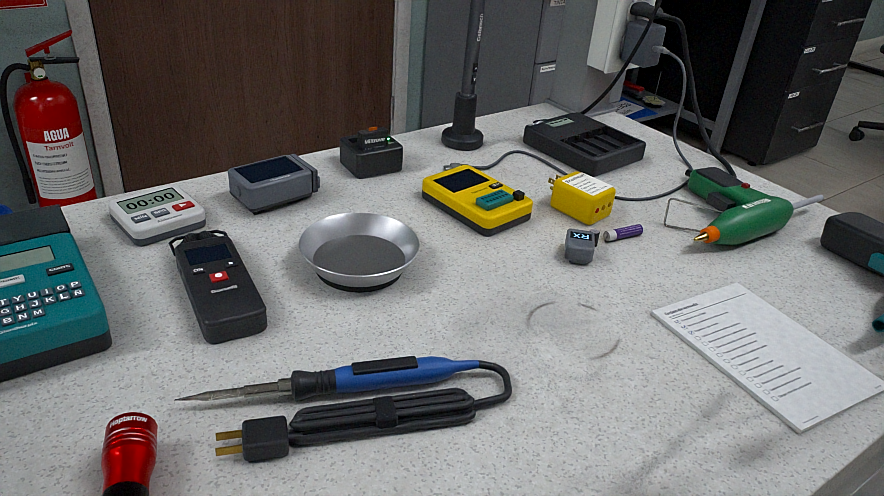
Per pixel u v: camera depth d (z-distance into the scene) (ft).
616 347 1.845
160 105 6.888
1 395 1.557
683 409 1.669
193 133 7.220
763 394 1.713
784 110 9.262
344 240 2.138
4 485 1.364
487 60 7.492
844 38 9.313
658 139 3.062
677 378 1.760
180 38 6.702
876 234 2.197
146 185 7.185
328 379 1.587
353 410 1.532
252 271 2.019
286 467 1.445
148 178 7.163
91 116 6.508
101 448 1.454
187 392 1.603
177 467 1.427
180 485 1.391
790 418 1.650
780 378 1.768
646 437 1.585
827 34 8.983
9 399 1.549
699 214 2.503
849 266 2.274
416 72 8.517
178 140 7.161
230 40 6.995
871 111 12.148
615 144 2.845
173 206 2.167
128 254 2.047
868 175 9.864
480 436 1.552
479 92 7.742
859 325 2.005
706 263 2.228
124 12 6.311
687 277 2.152
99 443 1.464
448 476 1.454
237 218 2.259
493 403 1.619
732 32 9.486
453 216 2.353
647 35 2.865
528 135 2.883
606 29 2.948
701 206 2.328
